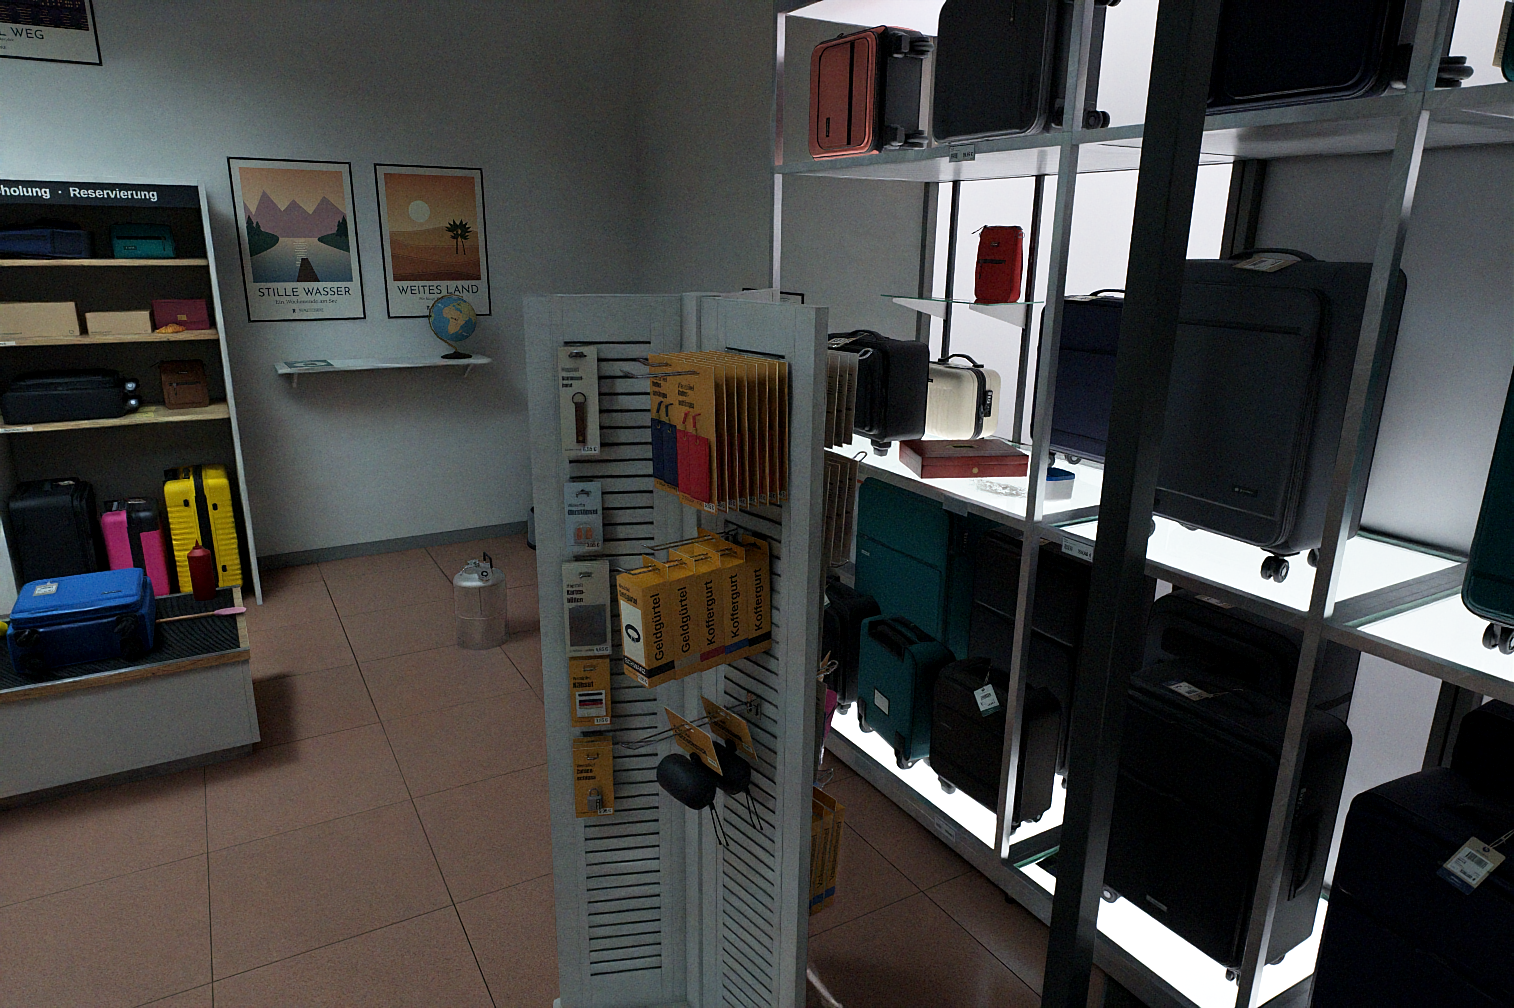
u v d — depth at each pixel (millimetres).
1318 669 1797
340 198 5068
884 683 3120
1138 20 2706
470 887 2752
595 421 1766
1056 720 2673
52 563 4385
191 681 3214
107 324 4398
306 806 3132
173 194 4229
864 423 3006
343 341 5251
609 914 2120
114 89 4487
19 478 4658
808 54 4135
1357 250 2278
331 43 4878
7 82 4292
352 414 5367
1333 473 1889
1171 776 2183
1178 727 2152
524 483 5973
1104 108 2841
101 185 4094
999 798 2600
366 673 4086
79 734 3086
